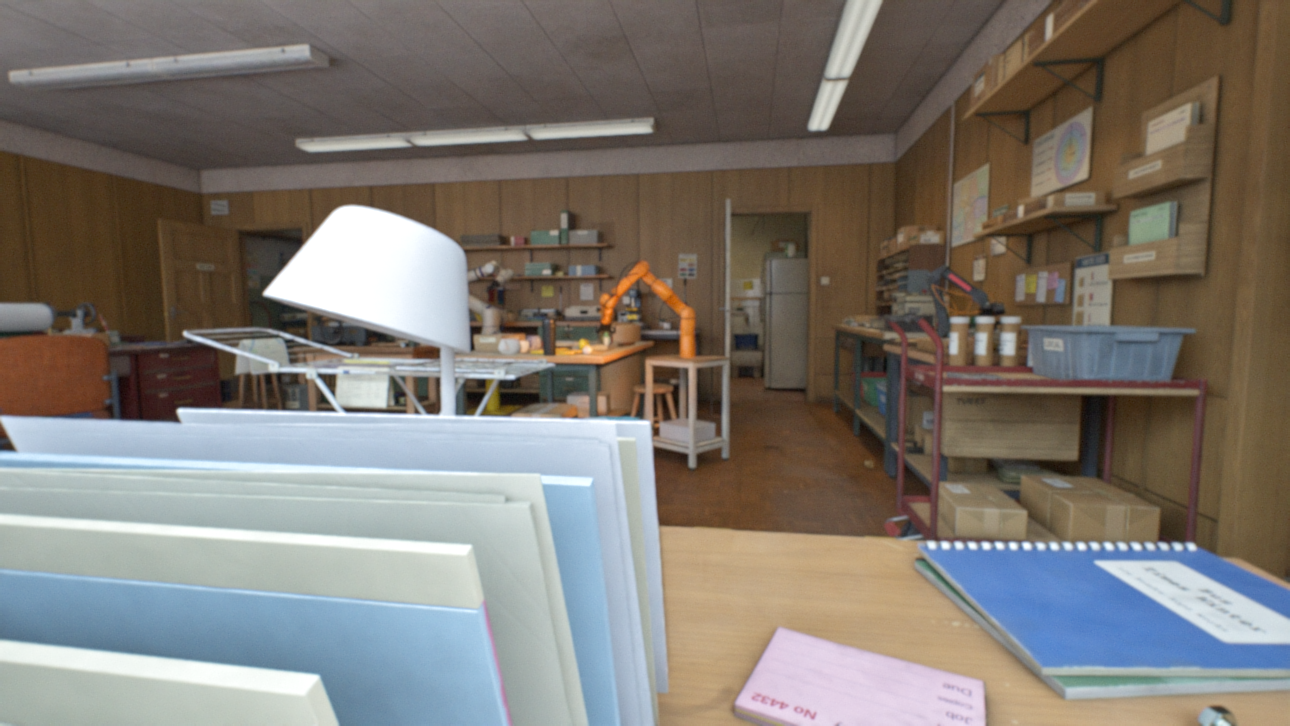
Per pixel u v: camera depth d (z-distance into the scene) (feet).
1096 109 8.281
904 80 15.093
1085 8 6.844
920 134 16.723
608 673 0.742
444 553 0.360
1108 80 8.009
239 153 21.616
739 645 1.540
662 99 16.354
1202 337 6.308
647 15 11.716
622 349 11.847
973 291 9.574
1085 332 6.118
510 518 0.505
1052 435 7.690
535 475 0.491
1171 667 1.361
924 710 1.243
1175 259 6.288
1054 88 9.233
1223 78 6.058
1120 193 7.219
